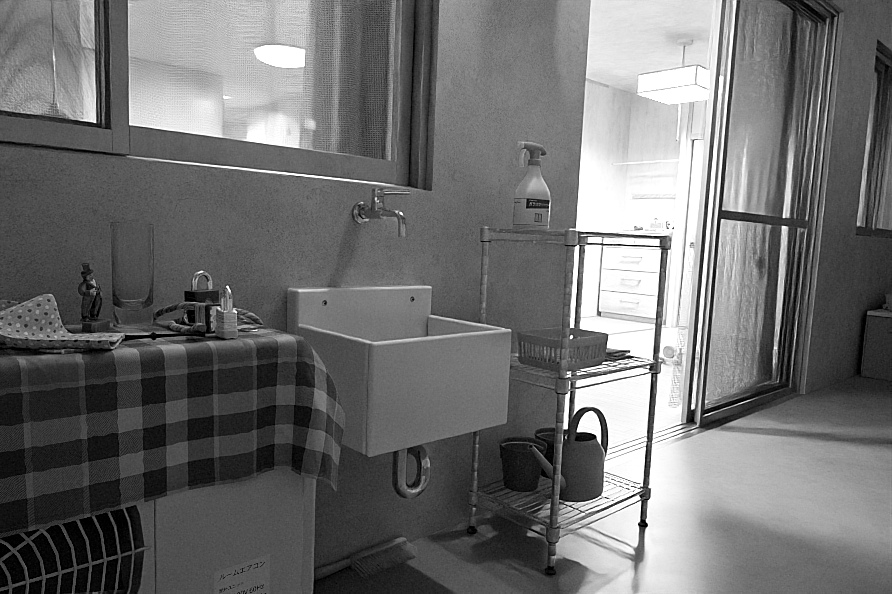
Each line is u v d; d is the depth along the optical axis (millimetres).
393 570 1523
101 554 858
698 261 2778
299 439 942
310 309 1339
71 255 1072
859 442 2713
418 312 1540
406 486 1388
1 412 709
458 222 1659
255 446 917
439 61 1558
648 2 4308
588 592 1464
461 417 1299
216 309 949
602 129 6651
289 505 980
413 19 1566
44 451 741
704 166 2740
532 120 1808
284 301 1347
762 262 3154
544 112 1839
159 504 845
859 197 3855
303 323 1331
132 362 799
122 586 865
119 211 1114
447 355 1254
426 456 1429
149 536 841
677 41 5081
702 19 4587
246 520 933
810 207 3422
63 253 1064
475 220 1700
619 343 5111
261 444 929
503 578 1508
